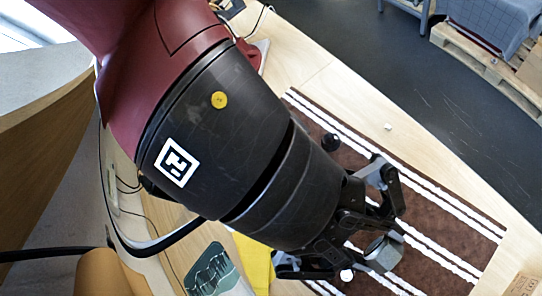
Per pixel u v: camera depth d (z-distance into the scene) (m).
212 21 0.062
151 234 0.329
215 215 0.075
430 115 1.428
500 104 1.463
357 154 0.410
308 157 0.109
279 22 0.560
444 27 1.535
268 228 0.093
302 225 0.104
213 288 0.308
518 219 0.369
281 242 0.103
